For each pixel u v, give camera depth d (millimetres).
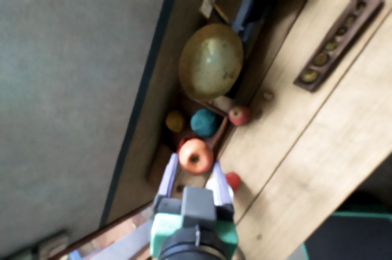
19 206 412
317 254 813
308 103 381
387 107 308
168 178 215
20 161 363
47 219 495
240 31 381
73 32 317
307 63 360
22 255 475
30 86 311
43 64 309
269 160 438
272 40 423
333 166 359
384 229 672
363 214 708
